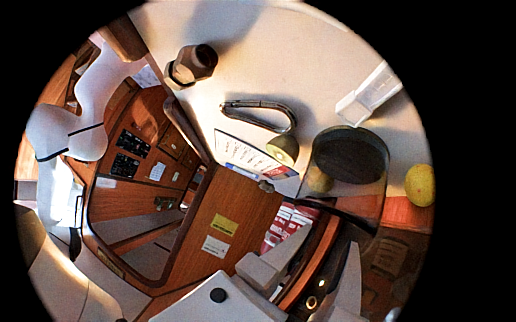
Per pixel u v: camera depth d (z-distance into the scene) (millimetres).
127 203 1112
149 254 1036
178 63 66
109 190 820
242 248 561
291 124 123
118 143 718
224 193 571
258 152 261
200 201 570
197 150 386
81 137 163
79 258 490
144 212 1494
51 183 128
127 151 848
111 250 630
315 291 232
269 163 289
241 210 565
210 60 76
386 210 101
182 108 206
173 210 2391
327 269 232
